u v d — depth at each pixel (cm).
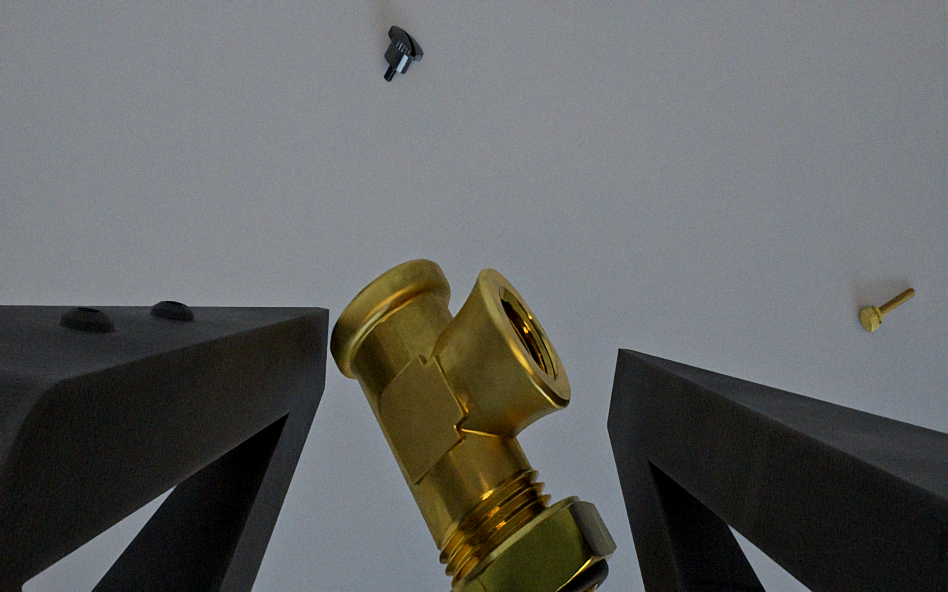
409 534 43.4
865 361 43.6
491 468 11.2
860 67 42.9
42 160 42.1
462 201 42.7
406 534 43.4
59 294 42.4
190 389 7.6
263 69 42.2
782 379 43.5
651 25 42.6
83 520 5.9
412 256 42.8
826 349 43.5
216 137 42.3
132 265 42.4
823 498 7.0
